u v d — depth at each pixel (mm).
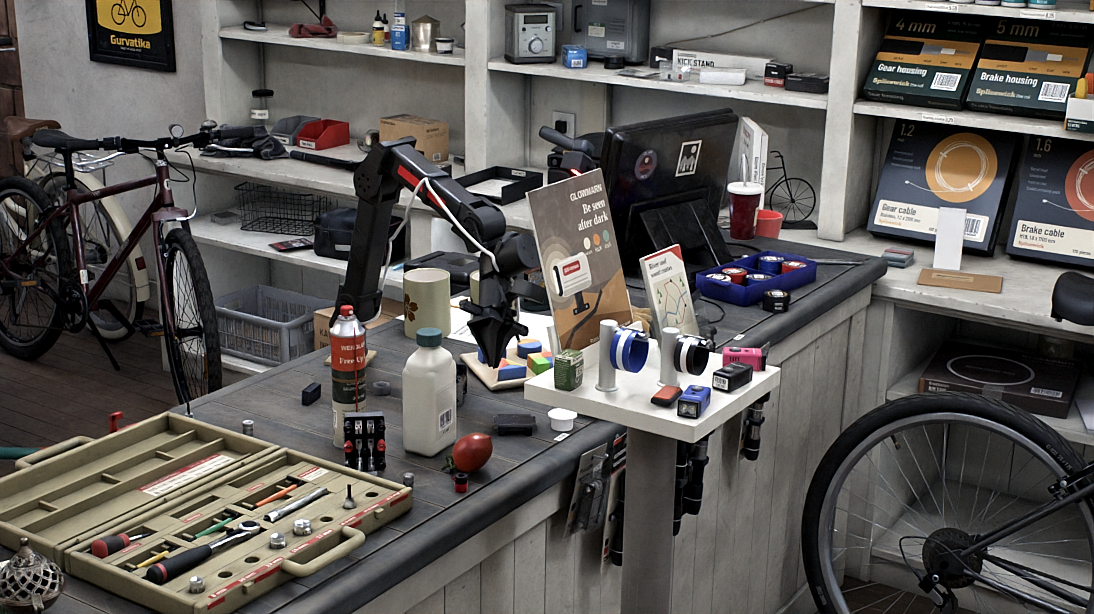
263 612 1892
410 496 2171
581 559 2586
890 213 3935
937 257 3711
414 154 2580
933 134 3919
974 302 3450
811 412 3423
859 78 3901
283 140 5075
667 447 2120
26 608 1764
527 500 2309
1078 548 3825
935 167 3896
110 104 5798
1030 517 3046
